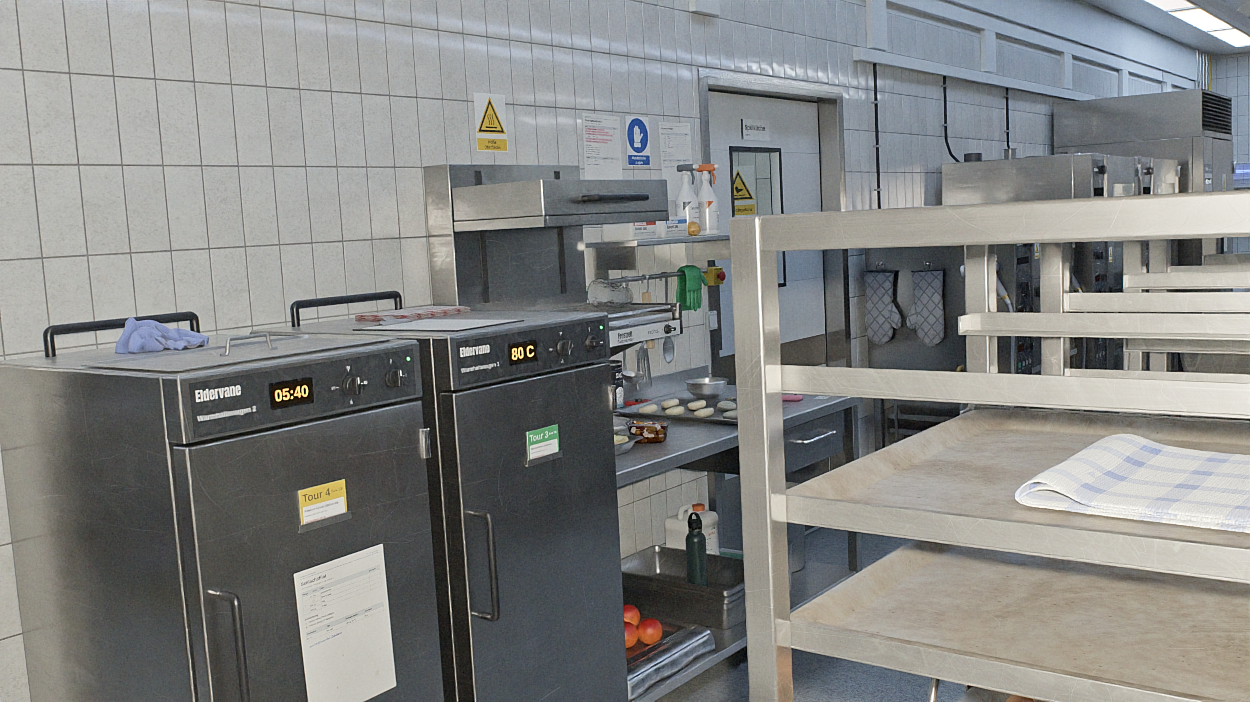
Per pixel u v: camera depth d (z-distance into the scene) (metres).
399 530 2.283
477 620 2.464
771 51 4.950
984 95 6.957
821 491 0.857
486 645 2.488
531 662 2.606
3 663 2.458
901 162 6.029
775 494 0.804
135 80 2.664
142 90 2.679
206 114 2.813
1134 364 1.495
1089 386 0.678
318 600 2.128
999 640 0.814
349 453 2.179
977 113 6.873
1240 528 0.721
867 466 0.922
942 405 5.502
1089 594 0.899
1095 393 0.676
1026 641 0.809
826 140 5.487
